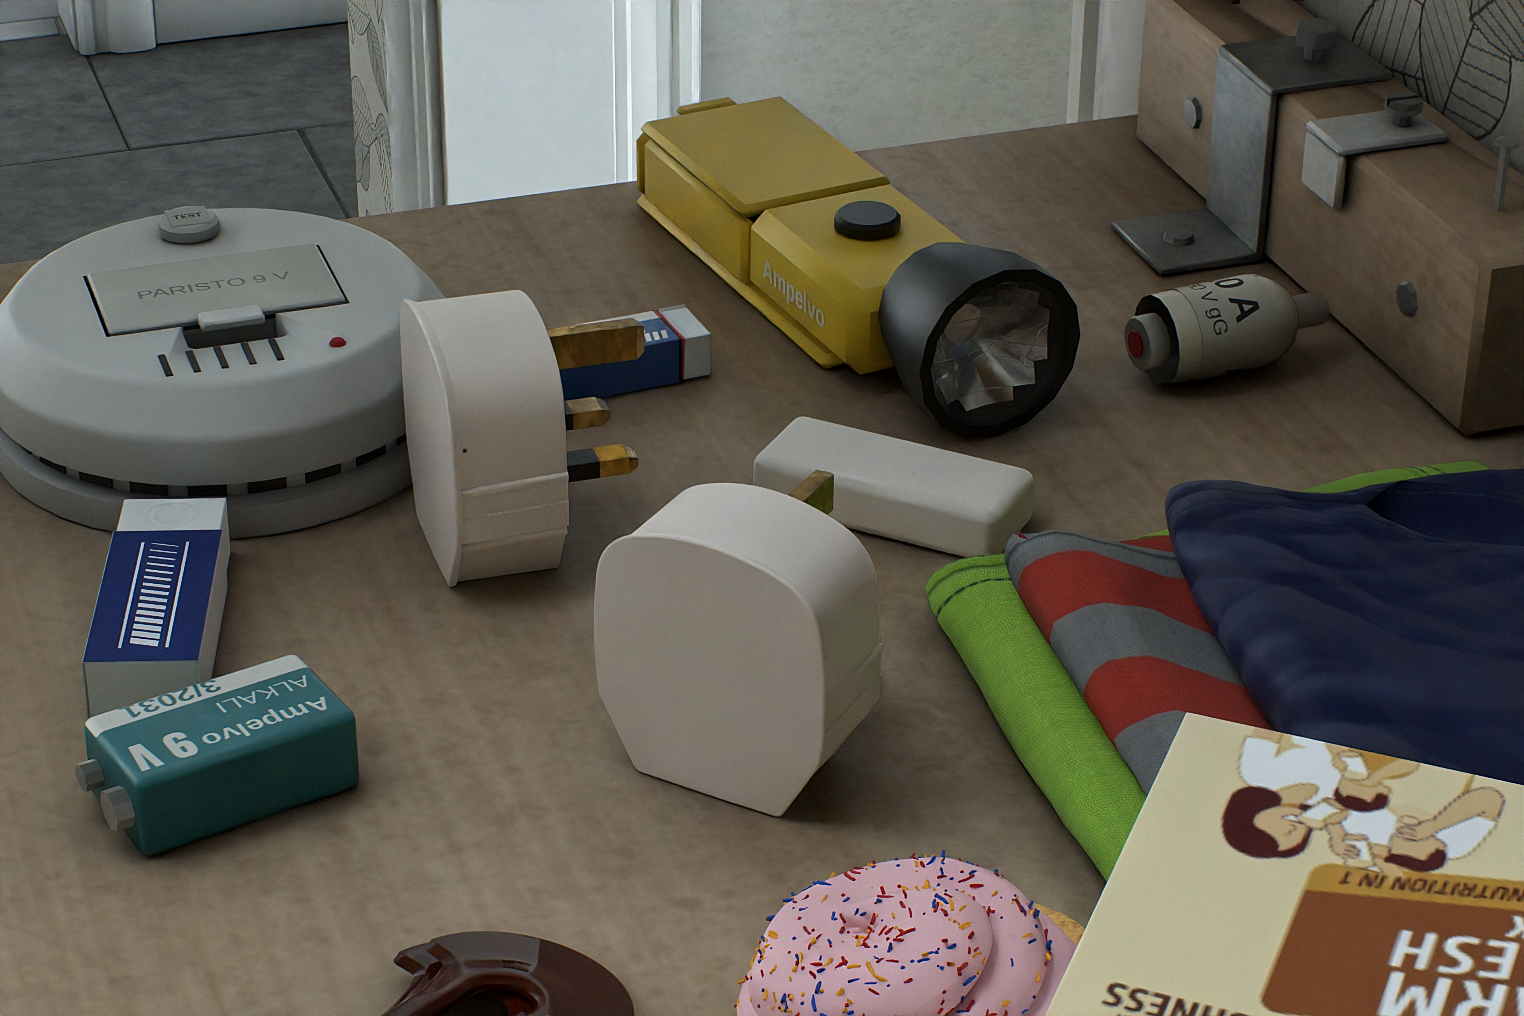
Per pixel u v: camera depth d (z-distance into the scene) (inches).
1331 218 31.79
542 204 34.38
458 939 23.04
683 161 33.01
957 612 26.64
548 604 27.54
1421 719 24.01
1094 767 24.57
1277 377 31.16
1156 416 30.47
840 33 86.00
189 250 30.21
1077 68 39.17
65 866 24.32
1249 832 18.55
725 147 33.21
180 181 113.31
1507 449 29.98
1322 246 32.05
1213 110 33.64
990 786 25.30
